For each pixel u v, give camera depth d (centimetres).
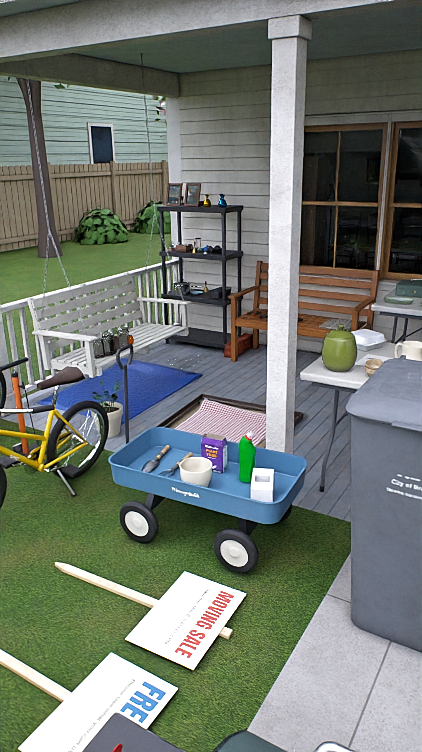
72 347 505.0
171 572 274.5
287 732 197.3
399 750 190.7
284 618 246.0
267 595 259.1
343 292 543.6
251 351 584.9
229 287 587.1
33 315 431.7
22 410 271.0
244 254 584.4
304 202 541.5
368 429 204.4
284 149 270.0
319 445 392.6
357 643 232.8
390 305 449.8
